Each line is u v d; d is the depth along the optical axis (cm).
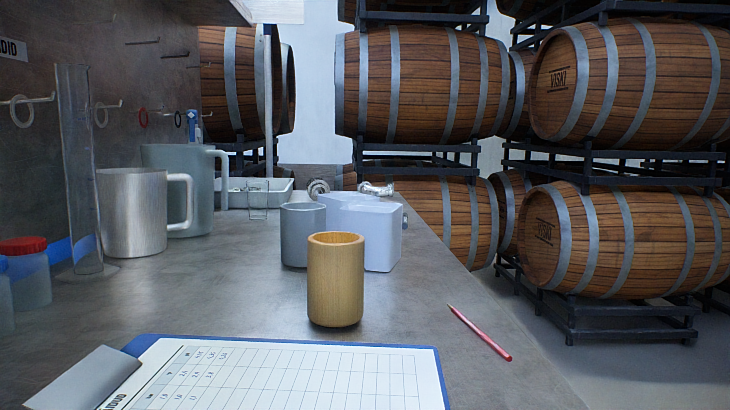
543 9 287.9
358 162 252.3
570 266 225.2
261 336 50.4
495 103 243.6
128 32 107.4
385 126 246.3
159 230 81.2
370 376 42.1
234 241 91.7
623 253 219.7
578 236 221.8
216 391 39.3
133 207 76.9
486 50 241.3
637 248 219.2
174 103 137.4
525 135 297.5
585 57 209.0
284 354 45.9
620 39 209.3
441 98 236.4
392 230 73.7
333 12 456.9
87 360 40.4
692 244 221.0
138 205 77.3
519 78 281.9
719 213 228.9
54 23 79.8
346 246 50.8
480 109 243.0
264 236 96.4
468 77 235.9
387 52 234.4
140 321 53.6
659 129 217.3
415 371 43.2
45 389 35.7
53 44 79.6
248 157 326.5
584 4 281.8
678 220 221.9
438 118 242.4
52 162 79.7
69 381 37.4
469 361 45.9
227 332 51.2
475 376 43.1
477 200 255.7
